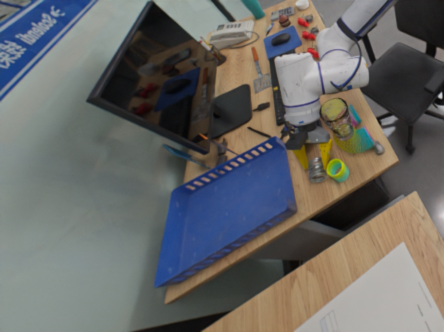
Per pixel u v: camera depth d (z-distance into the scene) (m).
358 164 0.717
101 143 0.663
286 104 0.614
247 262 0.943
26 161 0.510
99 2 0.892
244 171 0.769
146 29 0.731
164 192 0.764
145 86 0.621
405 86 1.220
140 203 0.681
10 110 0.525
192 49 0.916
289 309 0.522
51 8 0.717
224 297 0.780
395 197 1.293
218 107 0.957
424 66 1.289
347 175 0.693
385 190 1.229
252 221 0.659
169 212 0.663
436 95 1.168
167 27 0.836
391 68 1.323
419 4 1.147
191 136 0.687
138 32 0.693
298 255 0.934
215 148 0.858
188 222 0.691
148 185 0.728
